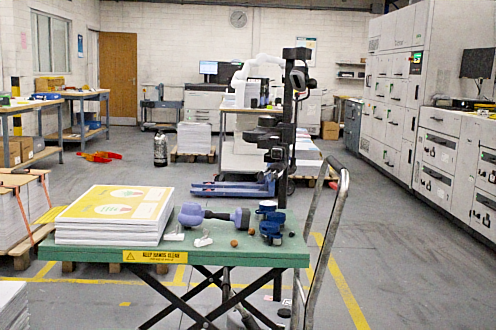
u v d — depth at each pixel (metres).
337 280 3.114
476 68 4.782
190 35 10.355
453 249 3.767
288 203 4.896
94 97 7.880
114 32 10.185
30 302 2.673
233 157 6.215
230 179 5.863
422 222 4.436
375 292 2.967
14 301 1.951
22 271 3.064
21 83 6.618
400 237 3.998
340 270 3.278
